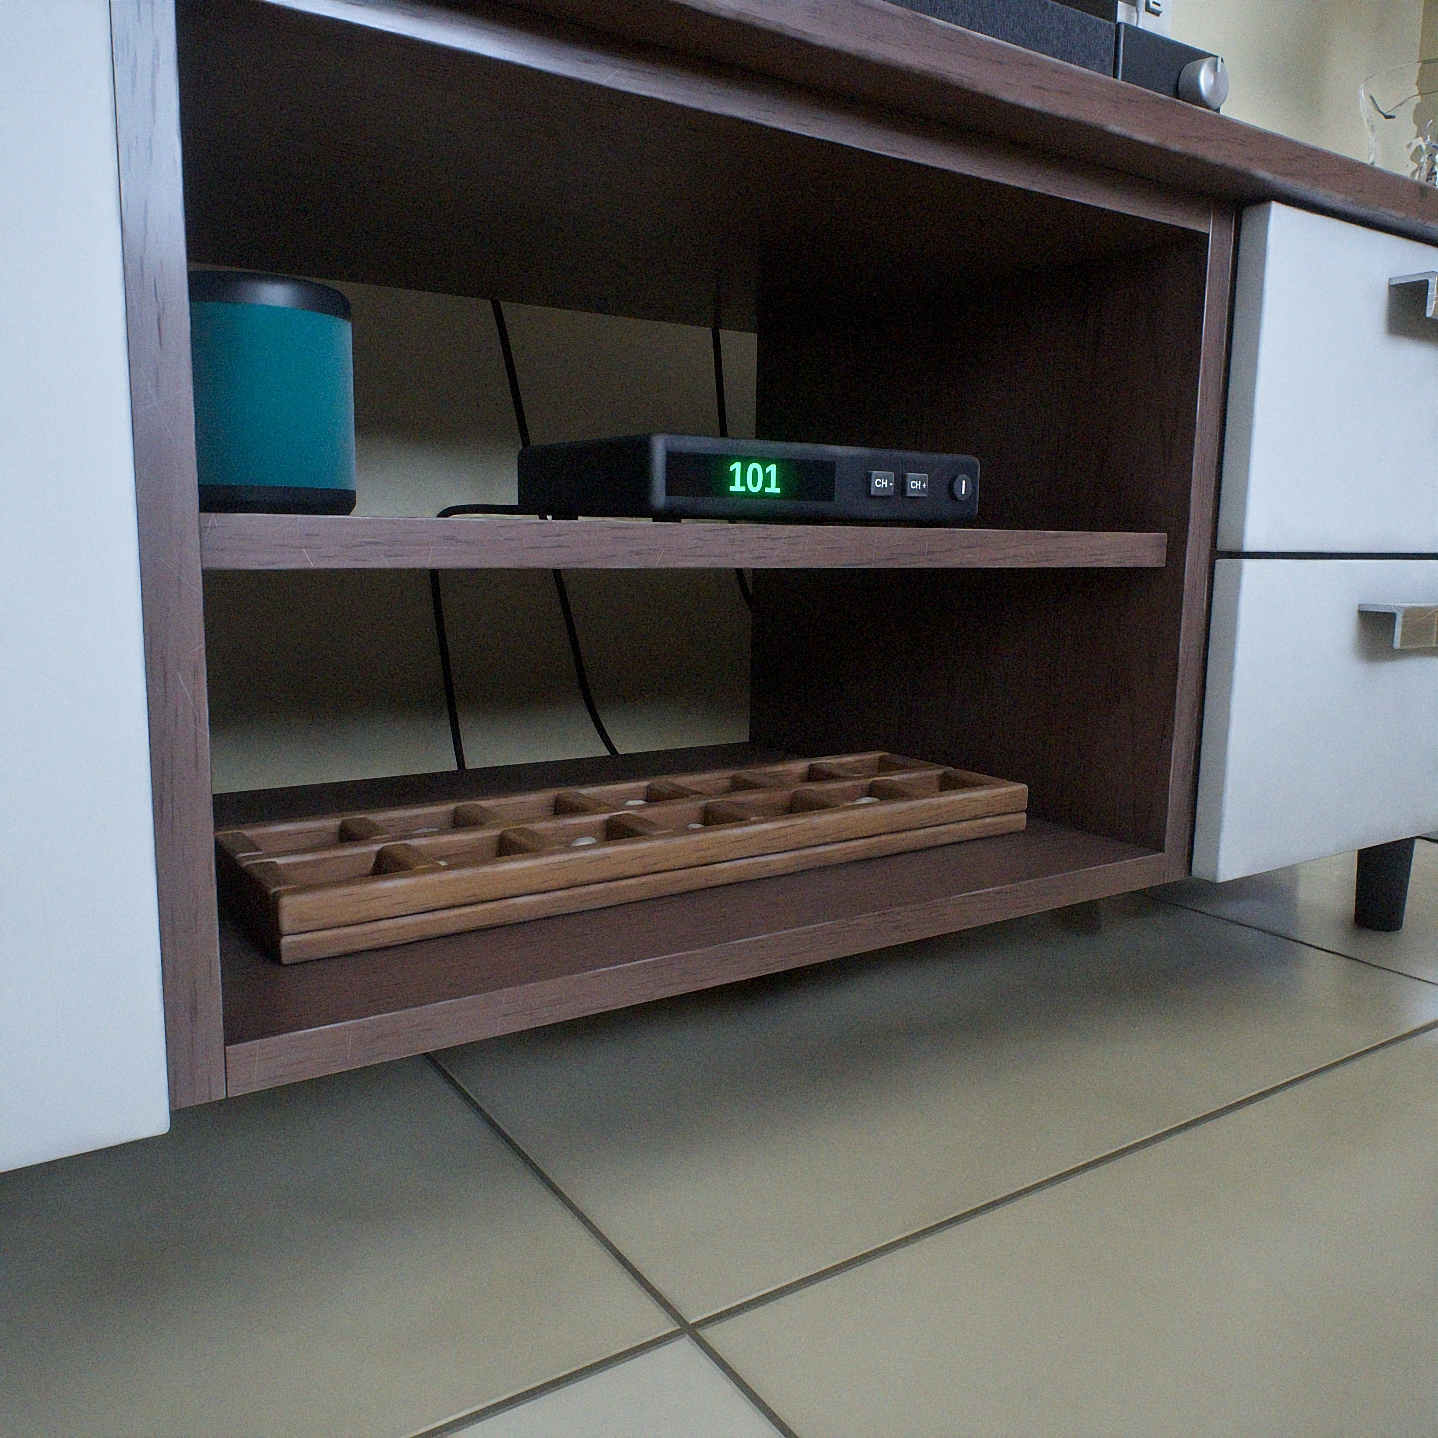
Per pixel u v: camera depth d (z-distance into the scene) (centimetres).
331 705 87.1
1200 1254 48.9
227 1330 43.3
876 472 60.0
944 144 50.8
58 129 31.8
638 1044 68.0
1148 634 65.7
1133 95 51.7
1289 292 62.0
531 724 96.0
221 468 47.9
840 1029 70.5
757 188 54.3
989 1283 46.8
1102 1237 50.0
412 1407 39.7
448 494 89.8
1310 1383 41.5
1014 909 59.6
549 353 92.7
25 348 32.0
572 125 46.3
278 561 39.4
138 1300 44.9
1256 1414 40.0
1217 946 86.1
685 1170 54.7
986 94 47.4
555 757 97.6
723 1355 42.4
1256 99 135.1
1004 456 73.5
